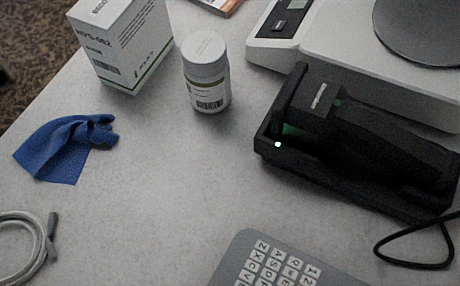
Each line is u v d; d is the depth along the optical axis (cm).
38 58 174.9
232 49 52.0
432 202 37.5
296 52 45.4
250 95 48.3
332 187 40.7
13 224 41.9
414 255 38.1
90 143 46.2
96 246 40.2
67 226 41.4
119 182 43.6
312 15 46.9
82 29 41.8
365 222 39.9
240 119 46.7
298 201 41.4
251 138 45.4
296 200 41.5
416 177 37.8
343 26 45.7
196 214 41.3
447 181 36.2
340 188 40.4
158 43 49.3
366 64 42.8
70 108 48.8
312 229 39.9
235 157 44.3
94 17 40.5
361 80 43.6
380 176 40.6
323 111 36.8
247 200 41.7
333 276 33.2
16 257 40.1
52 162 44.9
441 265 37.1
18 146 46.5
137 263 39.2
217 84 42.7
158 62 51.1
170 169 44.0
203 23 54.6
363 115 37.3
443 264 37.1
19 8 191.3
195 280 38.1
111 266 39.2
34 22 186.0
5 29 184.8
